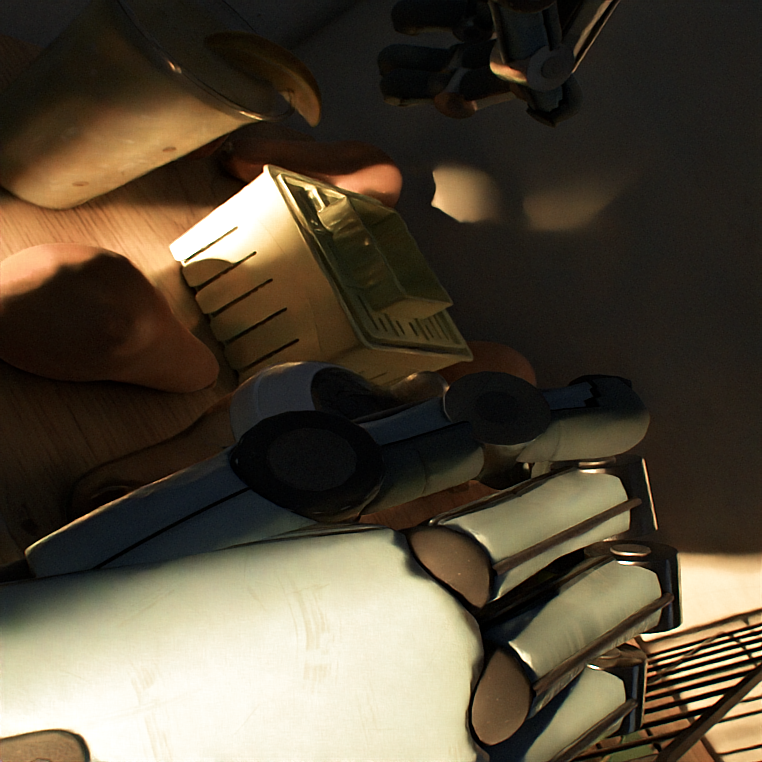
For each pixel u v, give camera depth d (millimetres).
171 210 610
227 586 150
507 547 175
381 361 547
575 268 751
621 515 206
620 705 212
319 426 179
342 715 151
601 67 742
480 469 191
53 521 414
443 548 164
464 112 420
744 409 699
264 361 546
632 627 201
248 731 146
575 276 751
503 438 187
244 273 554
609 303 740
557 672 178
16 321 409
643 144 729
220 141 616
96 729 139
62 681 139
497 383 194
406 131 812
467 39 440
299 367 383
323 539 161
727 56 704
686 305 716
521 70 359
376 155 706
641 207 729
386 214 592
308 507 170
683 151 716
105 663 141
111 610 145
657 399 725
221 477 169
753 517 698
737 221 701
